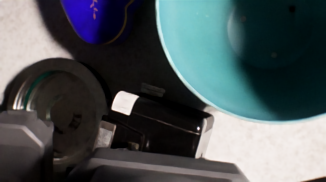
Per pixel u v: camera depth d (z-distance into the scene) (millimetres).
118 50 417
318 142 355
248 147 374
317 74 325
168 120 301
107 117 316
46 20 445
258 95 328
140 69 409
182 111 307
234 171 211
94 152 219
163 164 209
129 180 146
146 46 408
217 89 316
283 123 252
